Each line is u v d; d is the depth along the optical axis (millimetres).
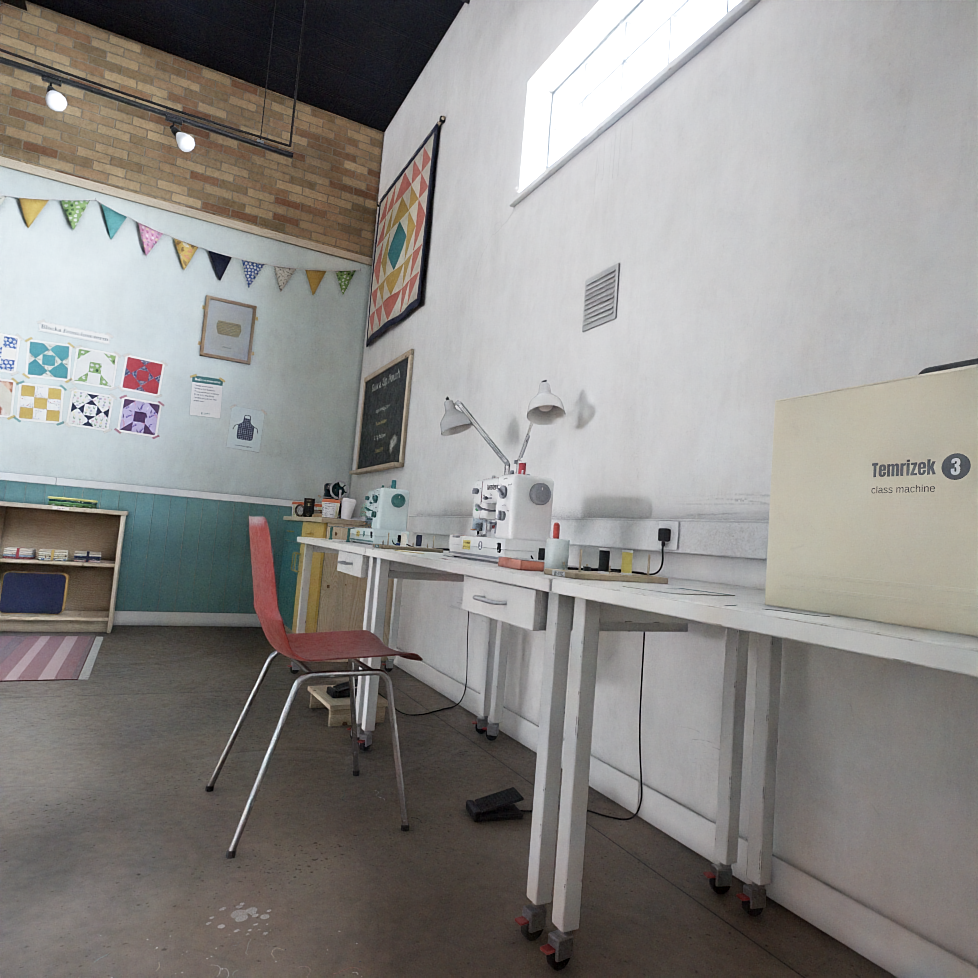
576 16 2918
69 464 4539
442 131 4335
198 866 1534
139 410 4740
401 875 1567
